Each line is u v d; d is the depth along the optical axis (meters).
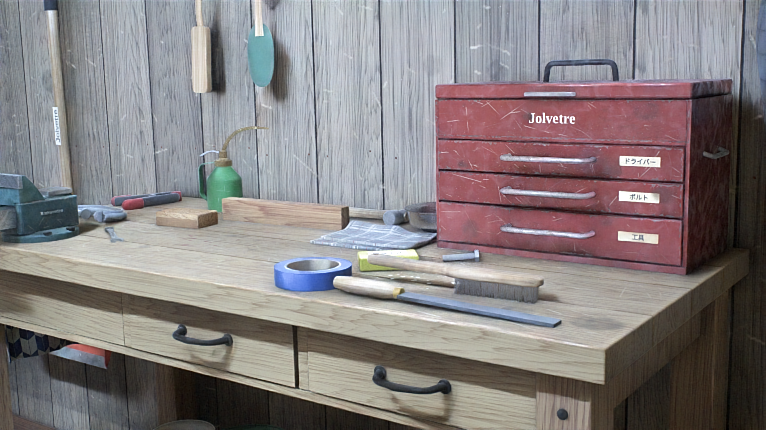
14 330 2.116
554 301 1.236
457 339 1.140
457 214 1.577
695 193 1.371
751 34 1.512
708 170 1.418
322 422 2.206
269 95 2.154
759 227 1.548
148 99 2.405
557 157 1.452
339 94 2.032
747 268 1.542
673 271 1.373
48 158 2.701
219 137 2.271
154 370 2.553
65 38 2.572
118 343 1.613
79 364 2.759
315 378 1.341
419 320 1.170
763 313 1.565
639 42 1.623
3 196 1.756
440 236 1.603
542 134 1.466
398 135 1.955
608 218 1.417
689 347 1.532
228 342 1.433
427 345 1.168
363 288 1.267
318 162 2.096
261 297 1.330
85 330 1.665
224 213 1.962
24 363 2.932
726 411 1.626
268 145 2.179
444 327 1.149
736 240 1.574
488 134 1.524
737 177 1.560
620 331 1.089
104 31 2.470
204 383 2.437
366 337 1.225
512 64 1.774
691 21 1.565
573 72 1.703
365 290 1.265
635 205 1.388
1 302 1.816
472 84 1.528
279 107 2.141
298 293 1.309
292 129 2.128
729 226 1.577
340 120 2.041
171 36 2.320
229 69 2.218
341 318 1.246
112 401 2.688
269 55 2.060
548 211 1.474
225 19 2.202
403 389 1.196
